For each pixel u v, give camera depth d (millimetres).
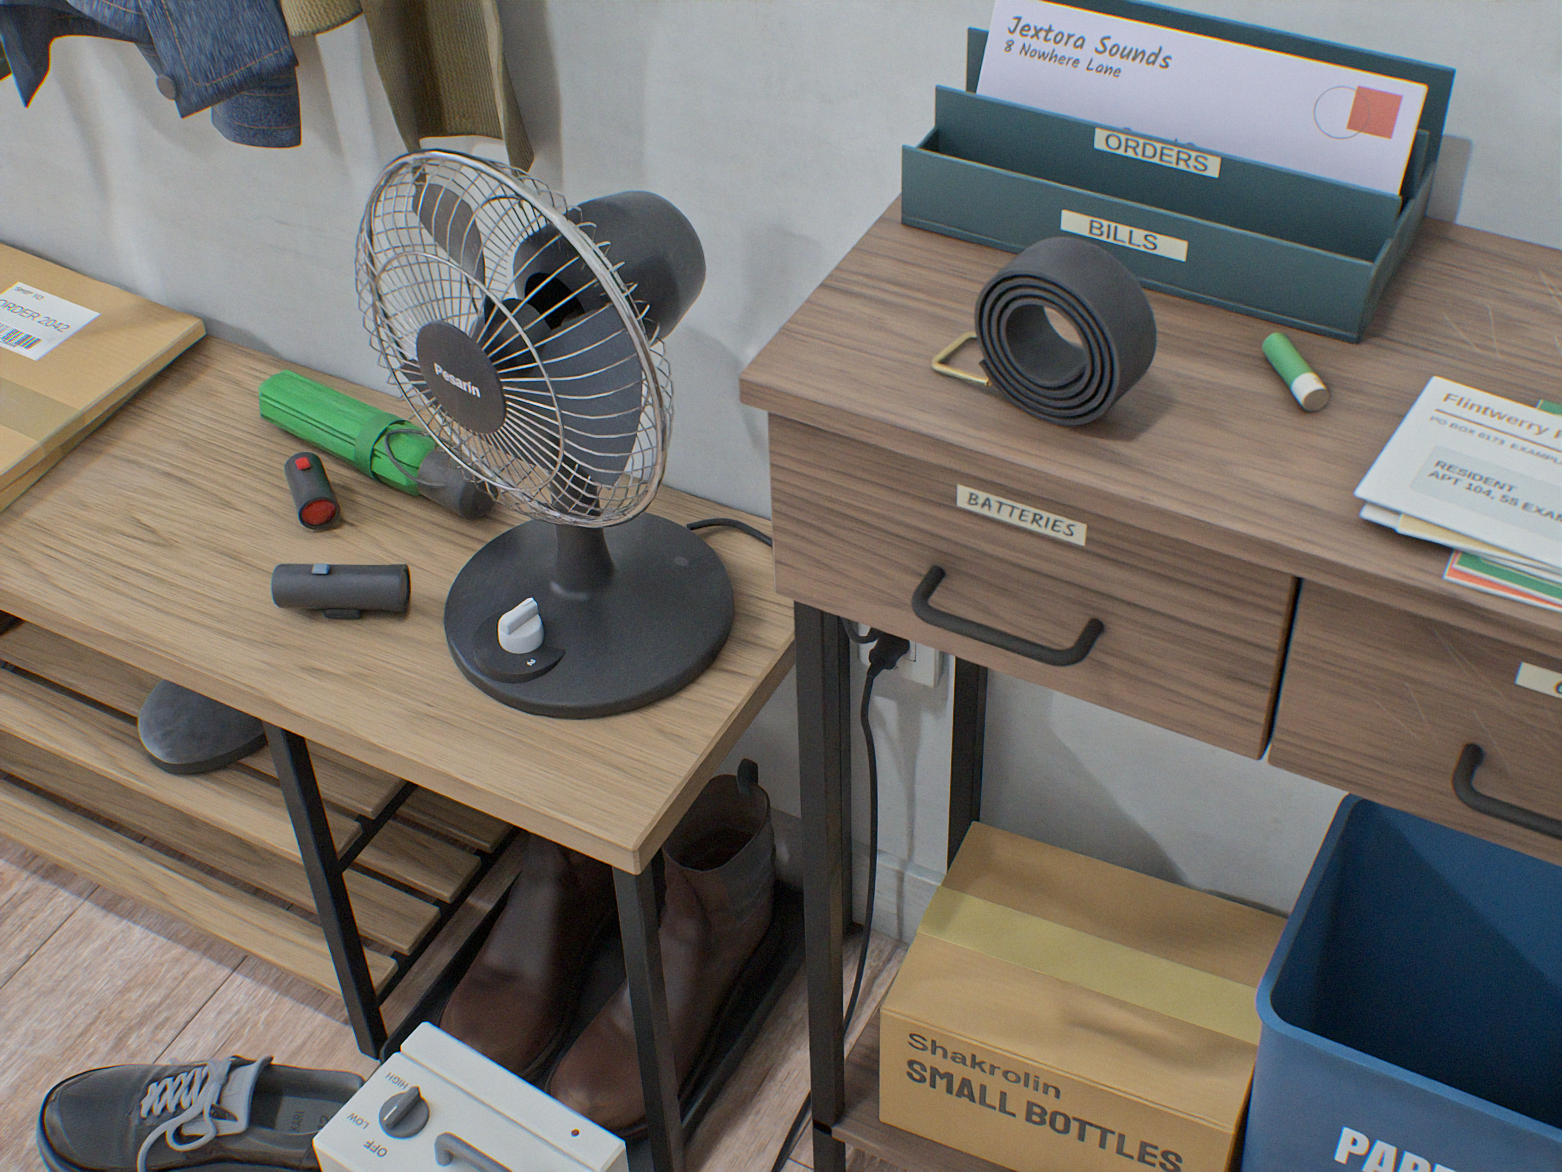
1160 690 1073
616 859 1364
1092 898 1532
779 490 1119
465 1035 1729
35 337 1727
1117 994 1467
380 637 1495
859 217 1374
